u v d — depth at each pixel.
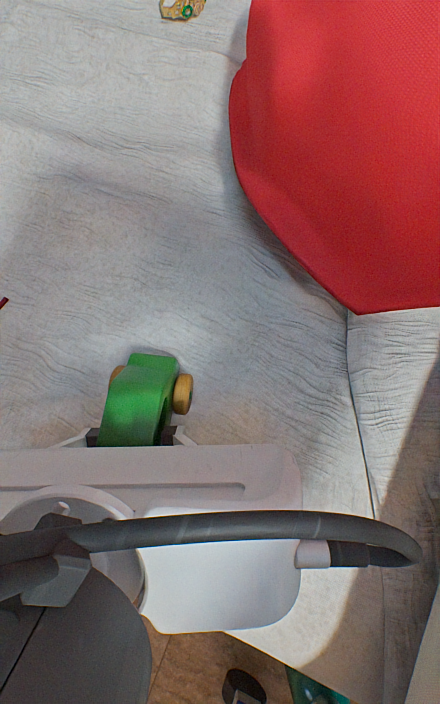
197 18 0.409
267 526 0.085
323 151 0.198
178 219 0.310
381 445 0.263
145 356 0.260
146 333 0.302
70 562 0.079
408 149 0.164
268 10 0.244
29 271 0.326
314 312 0.293
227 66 0.353
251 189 0.272
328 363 0.286
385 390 0.274
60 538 0.083
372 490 0.255
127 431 0.218
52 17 0.385
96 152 0.357
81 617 0.083
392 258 0.194
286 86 0.208
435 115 0.153
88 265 0.323
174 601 0.129
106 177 0.340
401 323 0.286
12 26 0.399
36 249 0.332
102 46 0.374
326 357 0.288
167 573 0.126
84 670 0.076
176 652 0.607
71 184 0.323
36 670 0.070
